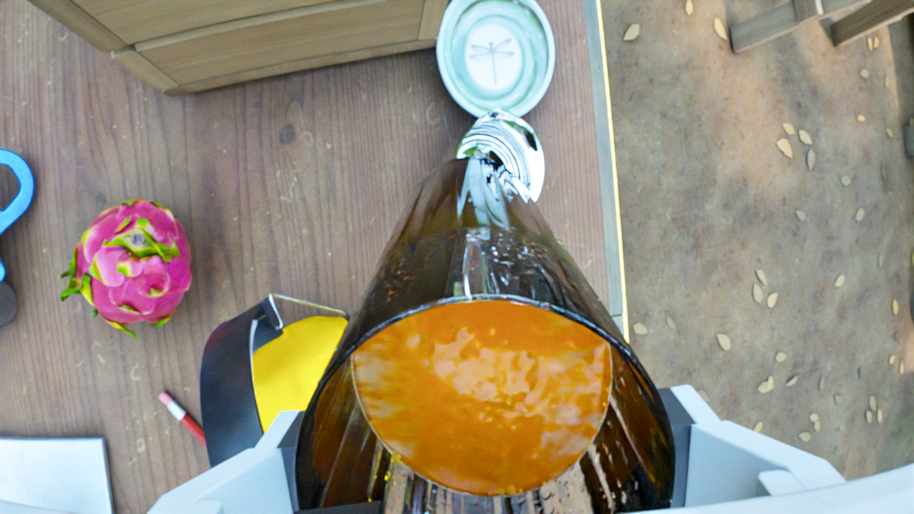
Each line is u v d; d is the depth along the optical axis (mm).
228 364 203
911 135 1324
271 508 94
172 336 359
